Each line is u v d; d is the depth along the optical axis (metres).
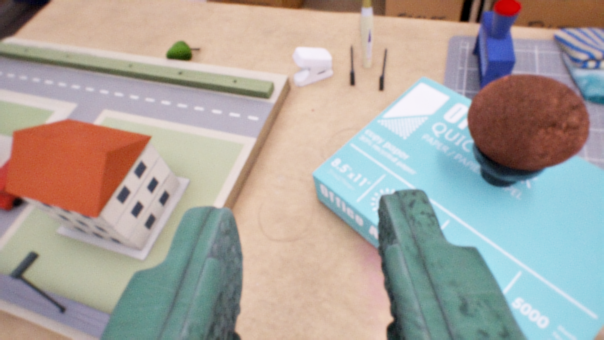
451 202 0.424
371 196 0.442
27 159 0.423
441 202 0.426
